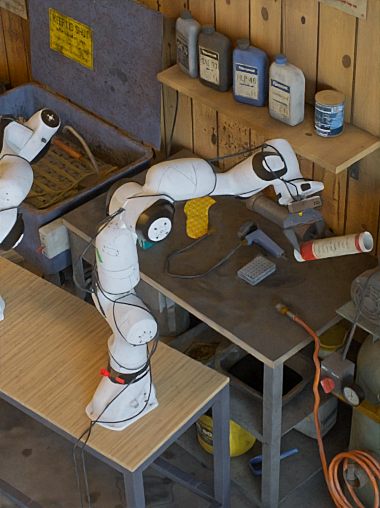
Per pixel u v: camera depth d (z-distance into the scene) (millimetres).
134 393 3266
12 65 4819
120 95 4112
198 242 3666
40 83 4713
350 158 3275
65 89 4364
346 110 3409
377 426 3156
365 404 3066
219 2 3611
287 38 3454
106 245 2955
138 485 3214
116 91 4121
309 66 3440
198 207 3805
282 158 3154
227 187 3190
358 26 3205
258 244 3649
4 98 4427
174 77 3663
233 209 3797
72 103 4594
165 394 3366
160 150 4274
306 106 3502
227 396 3453
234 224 3734
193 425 4008
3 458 4123
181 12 3573
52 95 4412
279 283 3496
